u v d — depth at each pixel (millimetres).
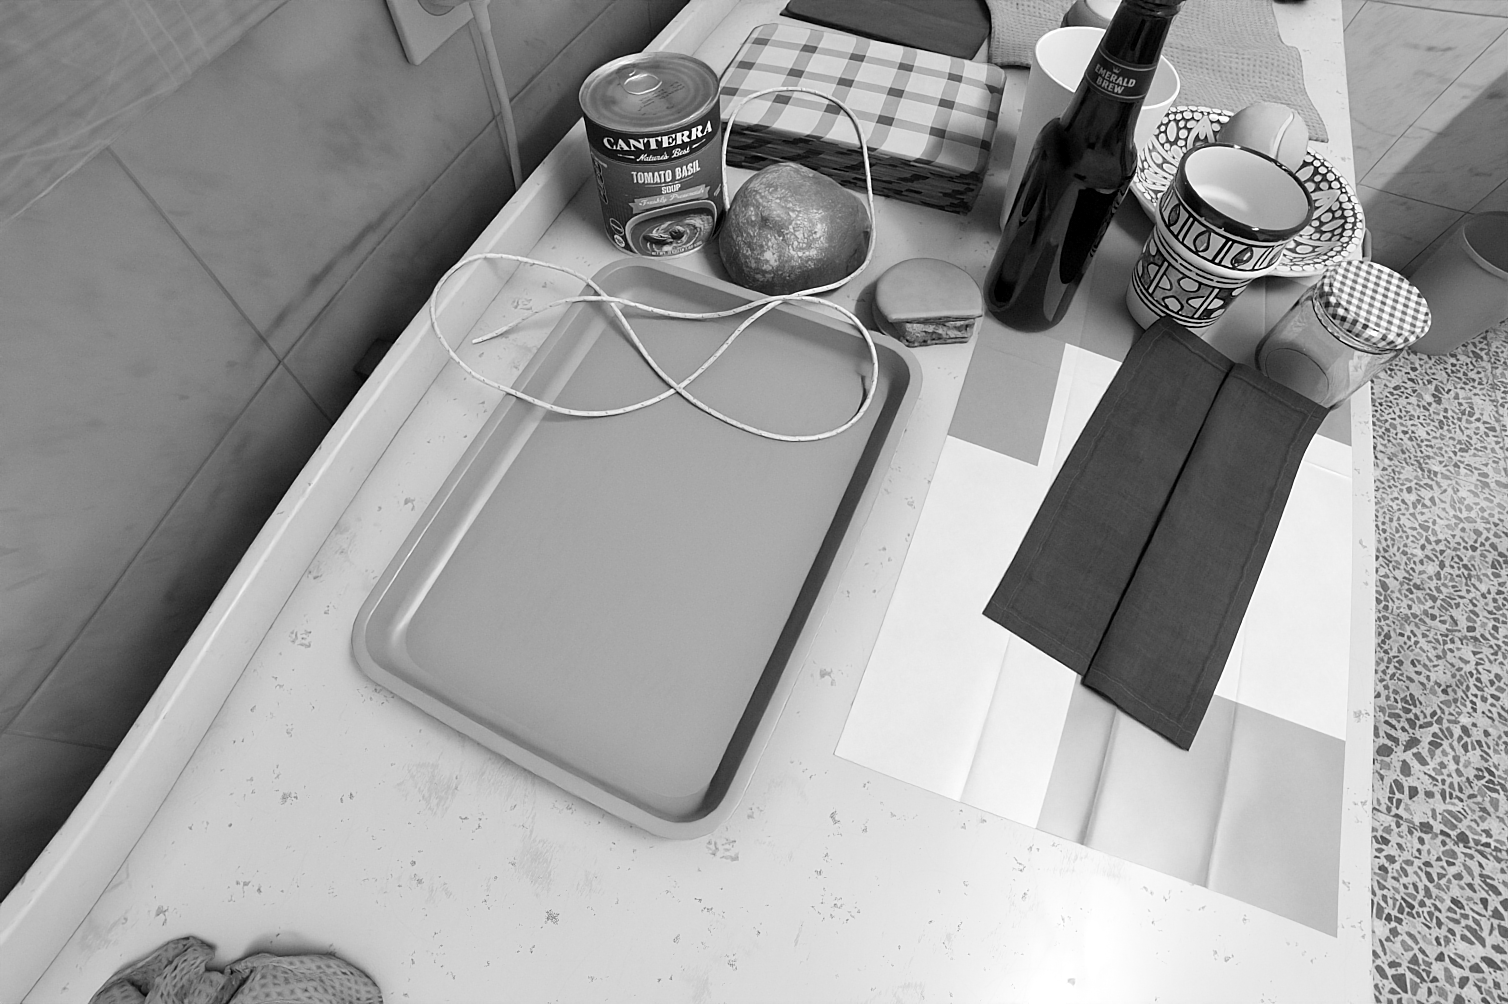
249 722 375
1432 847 1095
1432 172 1501
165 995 291
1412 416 1505
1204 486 424
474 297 487
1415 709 1202
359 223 450
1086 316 493
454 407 470
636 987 315
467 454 422
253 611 382
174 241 331
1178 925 318
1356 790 342
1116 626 385
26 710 332
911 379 439
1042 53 433
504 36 506
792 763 364
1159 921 319
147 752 333
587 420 457
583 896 335
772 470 438
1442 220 1572
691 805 350
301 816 352
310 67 366
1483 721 1188
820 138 526
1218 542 408
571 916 330
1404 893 1065
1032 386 466
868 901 331
